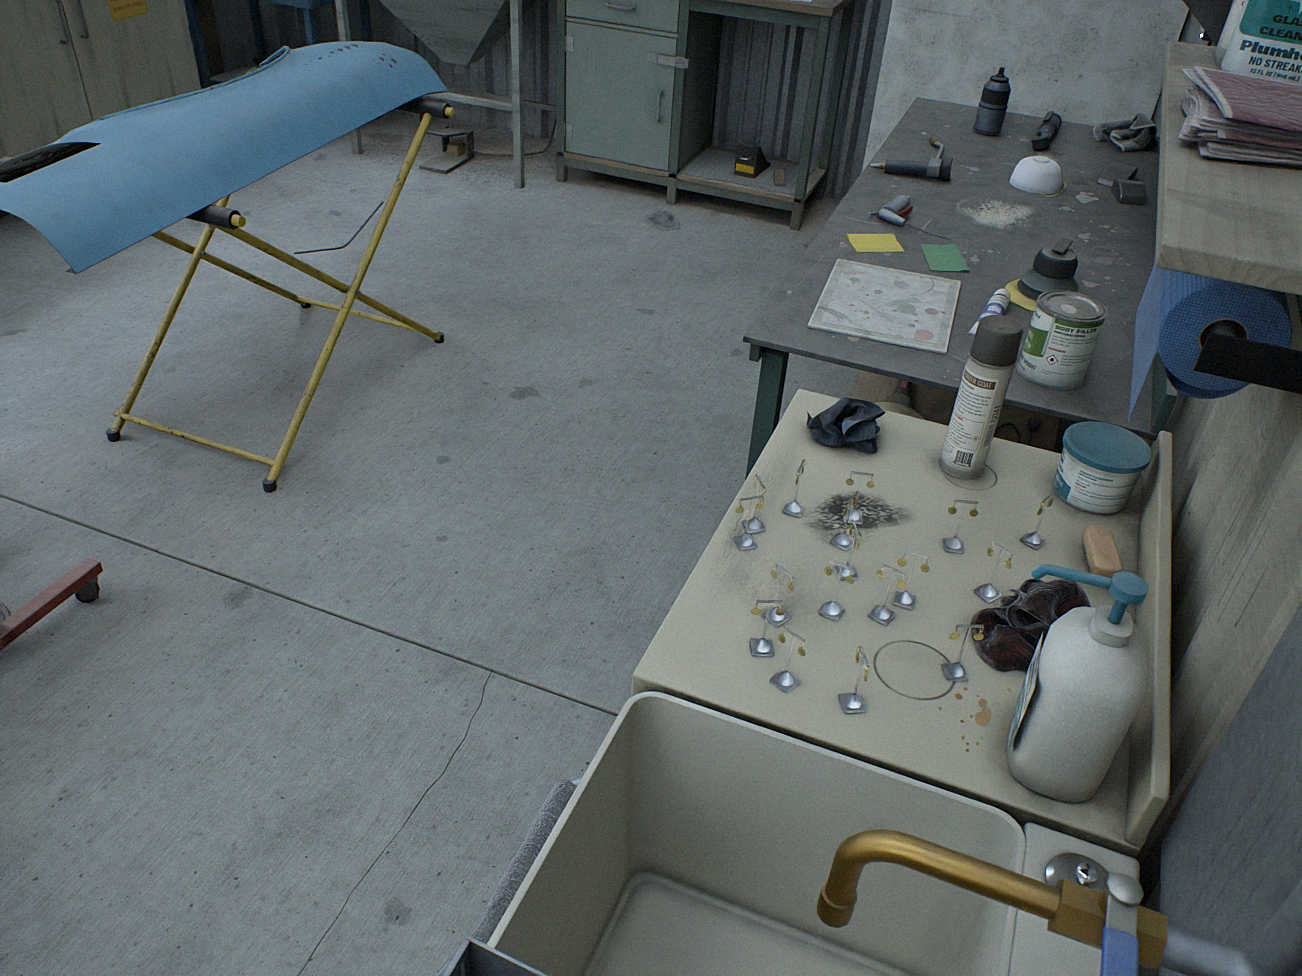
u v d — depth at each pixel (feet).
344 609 8.192
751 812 4.016
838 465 5.152
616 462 9.963
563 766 7.096
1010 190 7.959
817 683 3.986
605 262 13.499
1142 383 3.485
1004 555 4.659
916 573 4.530
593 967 4.103
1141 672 3.311
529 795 6.895
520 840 6.620
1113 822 3.547
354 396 10.651
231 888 6.256
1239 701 3.402
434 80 10.163
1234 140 2.981
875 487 5.021
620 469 9.876
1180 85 3.646
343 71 9.324
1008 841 3.542
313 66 9.307
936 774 3.670
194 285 12.406
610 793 3.857
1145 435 5.311
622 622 8.235
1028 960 3.134
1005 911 3.296
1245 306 3.200
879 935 4.089
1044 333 5.479
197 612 8.083
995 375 4.764
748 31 15.009
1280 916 2.056
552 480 9.681
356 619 8.113
